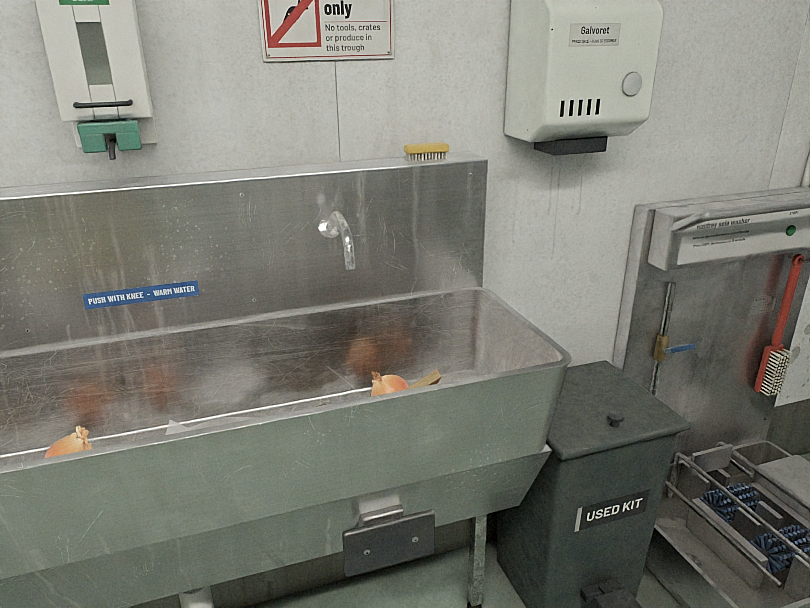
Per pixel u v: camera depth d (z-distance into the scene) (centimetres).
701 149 155.5
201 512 96.3
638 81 122.8
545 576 148.2
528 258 151.5
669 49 142.0
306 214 120.2
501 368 130.6
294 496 100.9
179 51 111.0
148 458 88.5
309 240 122.4
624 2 118.2
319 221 121.6
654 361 171.2
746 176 163.5
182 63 111.9
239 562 112.8
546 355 114.1
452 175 126.8
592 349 169.3
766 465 183.4
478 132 134.9
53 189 107.6
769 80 154.2
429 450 105.8
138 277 114.7
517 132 130.3
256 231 118.4
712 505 176.0
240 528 102.5
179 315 119.8
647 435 134.6
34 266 108.3
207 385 124.5
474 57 128.4
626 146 148.2
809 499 170.0
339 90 122.3
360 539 107.6
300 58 117.2
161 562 103.1
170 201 111.4
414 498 115.0
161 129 114.9
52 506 87.2
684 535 177.7
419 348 137.3
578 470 134.0
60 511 88.0
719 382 183.1
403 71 124.9
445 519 127.9
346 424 97.2
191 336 120.7
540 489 142.9
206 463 92.2
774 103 157.3
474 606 162.0
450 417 103.7
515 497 130.7
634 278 159.0
